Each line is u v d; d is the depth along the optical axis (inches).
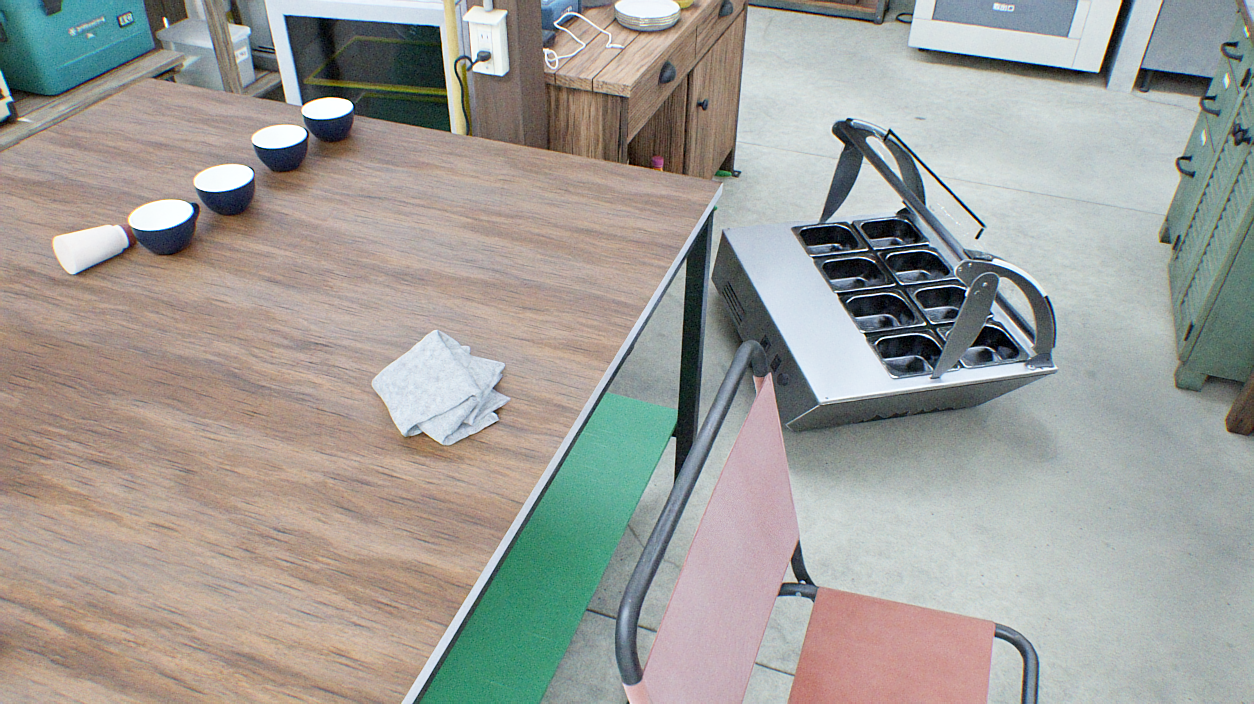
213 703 36.76
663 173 70.99
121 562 41.99
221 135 74.82
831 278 106.04
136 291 58.12
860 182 136.55
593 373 52.66
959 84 164.76
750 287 102.17
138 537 43.11
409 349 54.08
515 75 81.24
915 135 148.81
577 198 67.87
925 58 173.88
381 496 45.28
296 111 78.45
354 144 73.95
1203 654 75.96
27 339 54.27
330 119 72.18
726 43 118.14
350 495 45.30
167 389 51.08
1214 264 95.75
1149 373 103.62
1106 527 86.25
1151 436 95.77
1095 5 156.37
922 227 110.99
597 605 78.77
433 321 56.19
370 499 45.12
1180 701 72.67
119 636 39.04
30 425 48.74
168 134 74.82
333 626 39.57
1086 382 102.26
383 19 92.44
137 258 60.97
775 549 55.99
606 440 80.86
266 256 61.38
